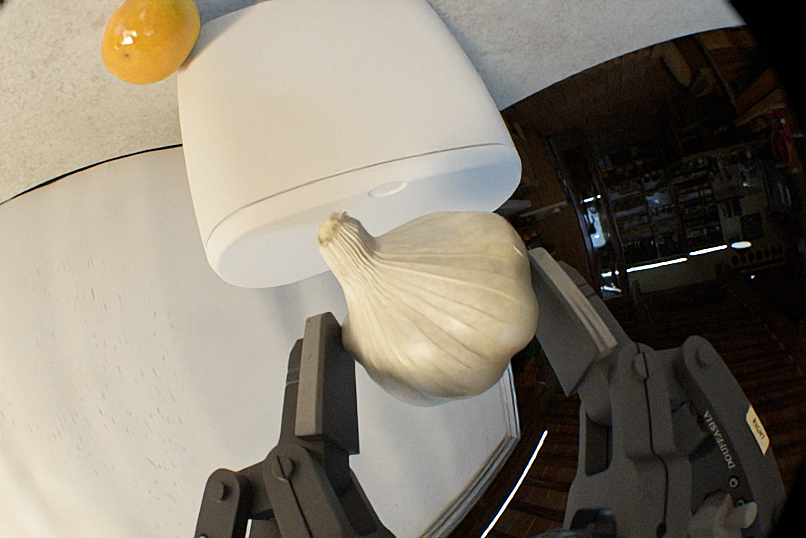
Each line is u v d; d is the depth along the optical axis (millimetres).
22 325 123
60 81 63
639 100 1254
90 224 192
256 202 128
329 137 127
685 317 2181
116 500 156
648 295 3527
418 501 415
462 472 498
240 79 117
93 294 193
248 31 113
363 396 381
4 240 103
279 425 304
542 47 215
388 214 168
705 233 2067
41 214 144
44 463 105
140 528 161
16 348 112
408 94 129
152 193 241
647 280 3577
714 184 1651
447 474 471
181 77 125
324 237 57
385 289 56
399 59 127
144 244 234
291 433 55
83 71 75
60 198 162
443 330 50
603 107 1546
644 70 756
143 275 232
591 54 203
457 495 484
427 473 439
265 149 124
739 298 1258
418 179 139
